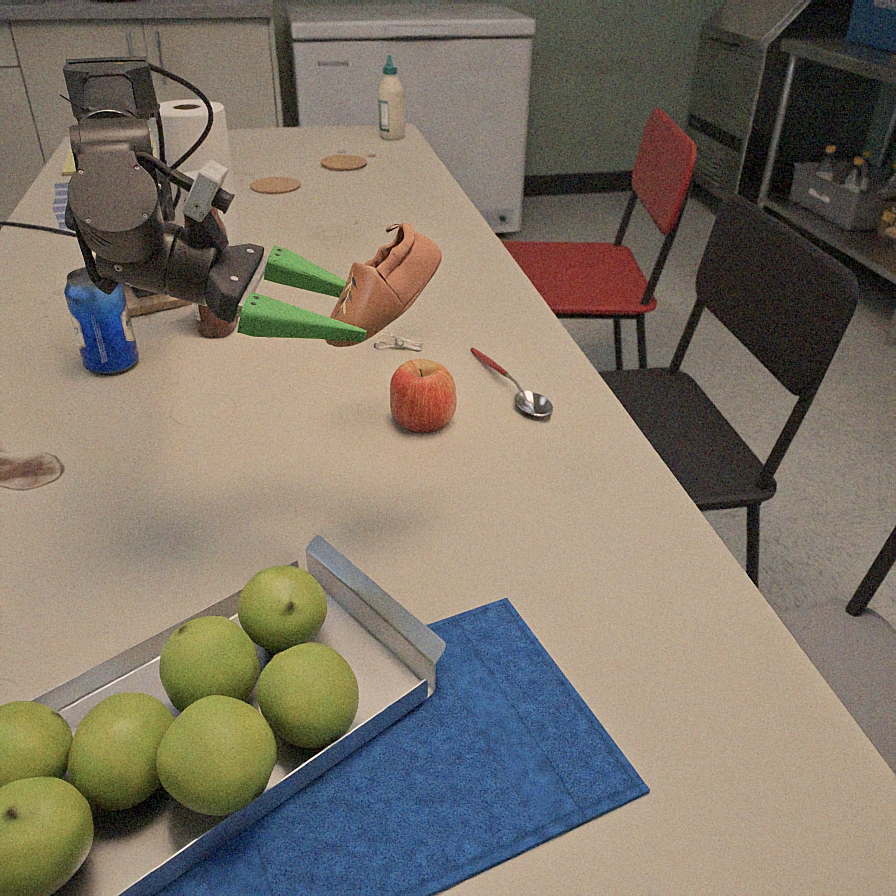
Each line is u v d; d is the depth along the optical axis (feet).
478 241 4.636
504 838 1.701
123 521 2.551
